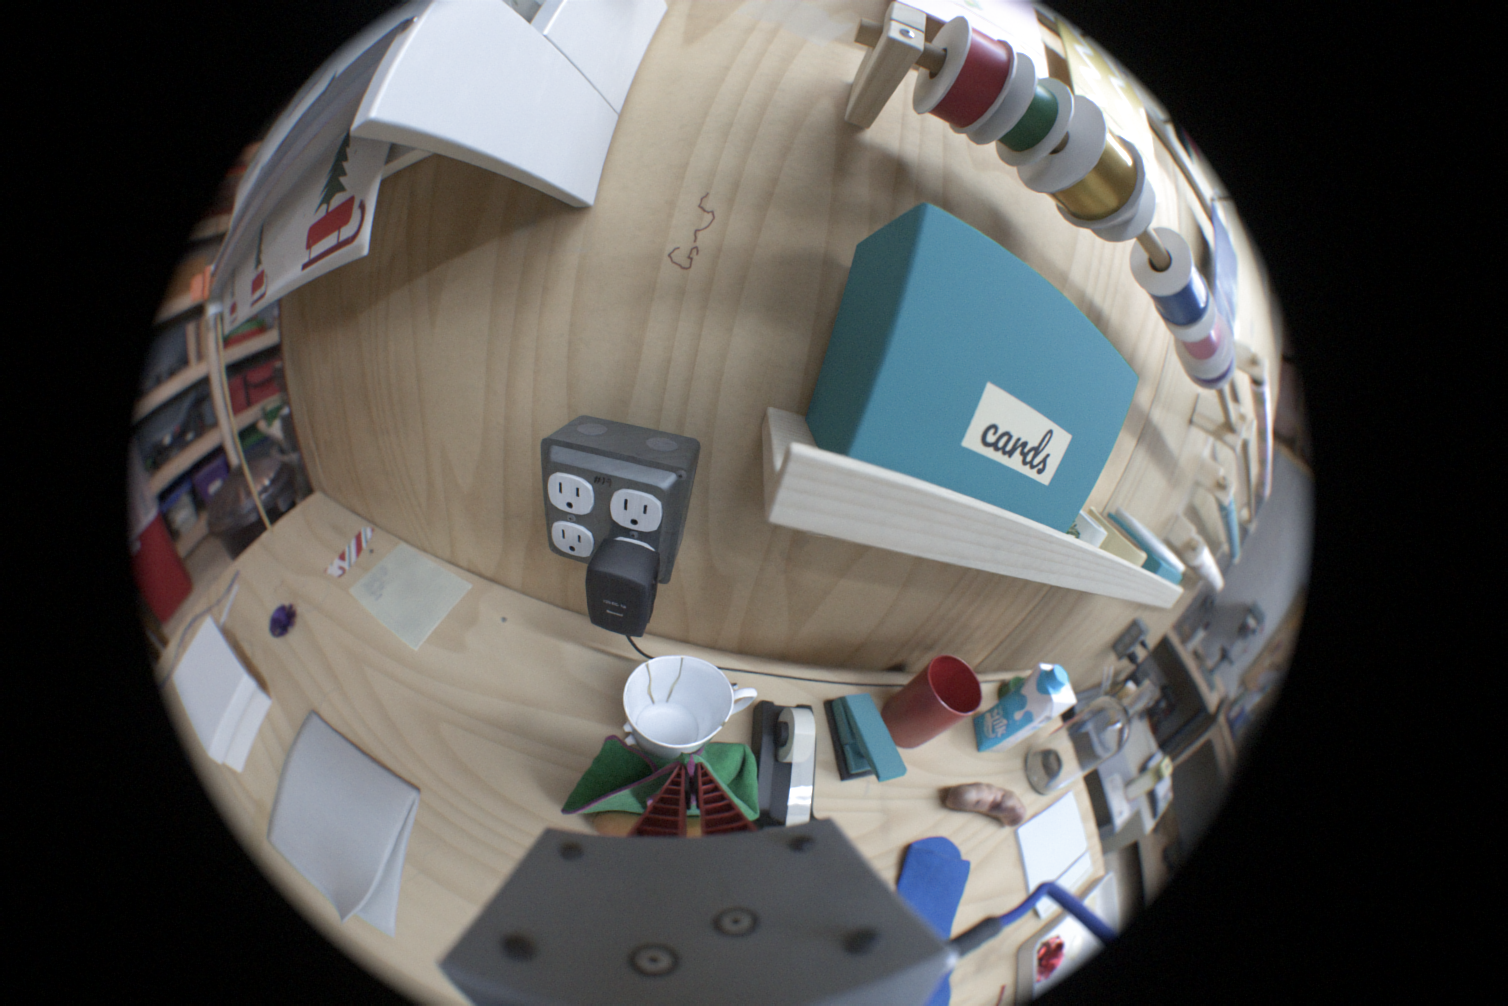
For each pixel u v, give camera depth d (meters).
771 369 0.215
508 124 0.061
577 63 0.057
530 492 0.289
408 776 0.138
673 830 0.080
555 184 0.116
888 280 0.104
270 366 0.792
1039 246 0.127
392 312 0.196
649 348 0.215
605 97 0.095
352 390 0.243
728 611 0.341
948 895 0.105
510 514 0.306
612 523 0.214
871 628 0.340
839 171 0.137
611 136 0.128
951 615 0.323
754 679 0.346
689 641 0.377
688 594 0.333
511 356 0.222
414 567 0.333
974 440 0.116
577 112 0.088
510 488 0.289
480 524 0.321
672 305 0.199
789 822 0.174
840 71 0.086
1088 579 0.132
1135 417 0.165
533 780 0.194
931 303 0.093
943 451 0.121
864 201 0.146
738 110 0.118
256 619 0.121
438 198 0.141
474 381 0.235
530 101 0.059
